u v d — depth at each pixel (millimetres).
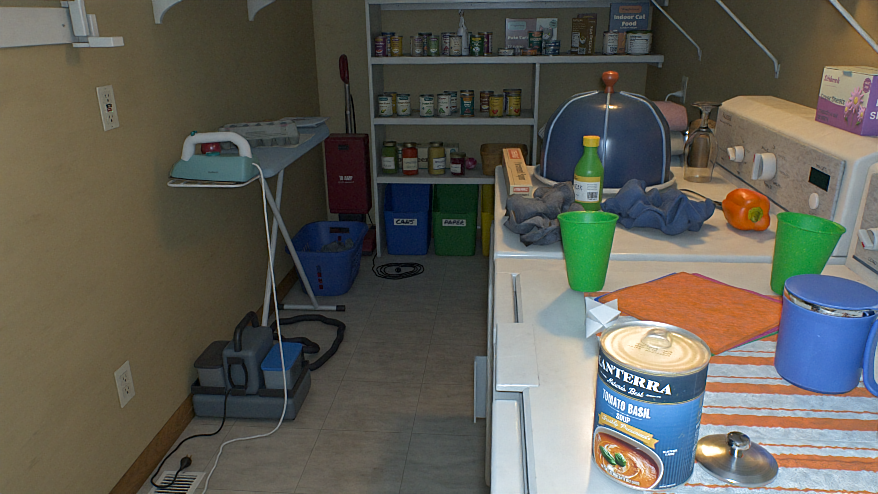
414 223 3614
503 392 739
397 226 3632
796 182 1199
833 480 540
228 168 1875
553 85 3617
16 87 1391
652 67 3422
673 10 3030
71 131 1574
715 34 2439
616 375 515
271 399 2160
